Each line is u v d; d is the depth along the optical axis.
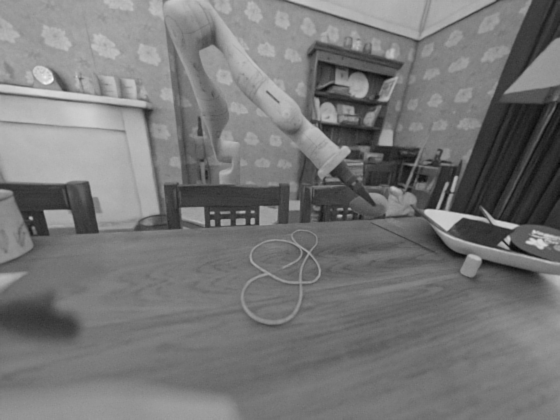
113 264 0.374
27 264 0.357
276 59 1.807
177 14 0.394
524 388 0.224
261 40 1.723
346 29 1.881
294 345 0.251
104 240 0.451
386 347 0.258
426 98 2.045
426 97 2.045
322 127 2.121
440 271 0.435
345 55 1.792
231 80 1.767
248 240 0.503
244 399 0.196
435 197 1.804
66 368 0.209
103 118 1.394
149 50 1.362
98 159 1.492
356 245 0.521
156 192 1.664
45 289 0.091
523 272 0.457
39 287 0.090
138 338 0.245
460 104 1.748
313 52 1.777
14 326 0.085
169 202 0.549
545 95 1.146
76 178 1.496
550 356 0.264
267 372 0.220
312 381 0.215
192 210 0.895
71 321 0.094
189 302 0.304
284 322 0.282
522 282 0.419
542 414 0.202
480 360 0.251
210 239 0.492
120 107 1.398
